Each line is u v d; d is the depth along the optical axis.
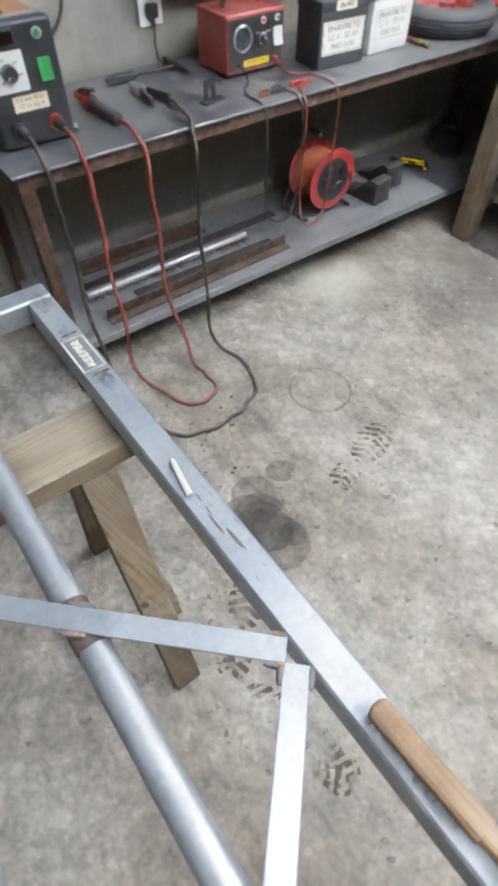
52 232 2.044
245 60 1.770
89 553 1.546
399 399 1.928
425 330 2.167
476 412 1.891
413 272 2.417
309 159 2.230
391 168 2.452
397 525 1.607
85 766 1.216
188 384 1.972
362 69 1.852
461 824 0.506
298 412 1.888
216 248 2.174
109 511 0.958
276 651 0.641
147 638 0.651
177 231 2.245
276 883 0.508
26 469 0.865
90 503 0.928
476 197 2.413
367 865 1.108
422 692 1.316
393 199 2.463
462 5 2.150
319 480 1.707
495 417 1.876
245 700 1.303
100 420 0.930
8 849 1.122
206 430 1.822
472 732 1.261
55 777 1.202
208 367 2.028
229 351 2.058
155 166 2.126
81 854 1.117
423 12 2.011
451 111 2.775
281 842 0.527
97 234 2.160
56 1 1.611
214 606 1.449
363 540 1.575
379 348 2.098
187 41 1.905
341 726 1.269
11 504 0.775
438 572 1.513
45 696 1.307
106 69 1.807
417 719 1.278
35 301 1.056
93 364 0.944
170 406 1.904
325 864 1.108
